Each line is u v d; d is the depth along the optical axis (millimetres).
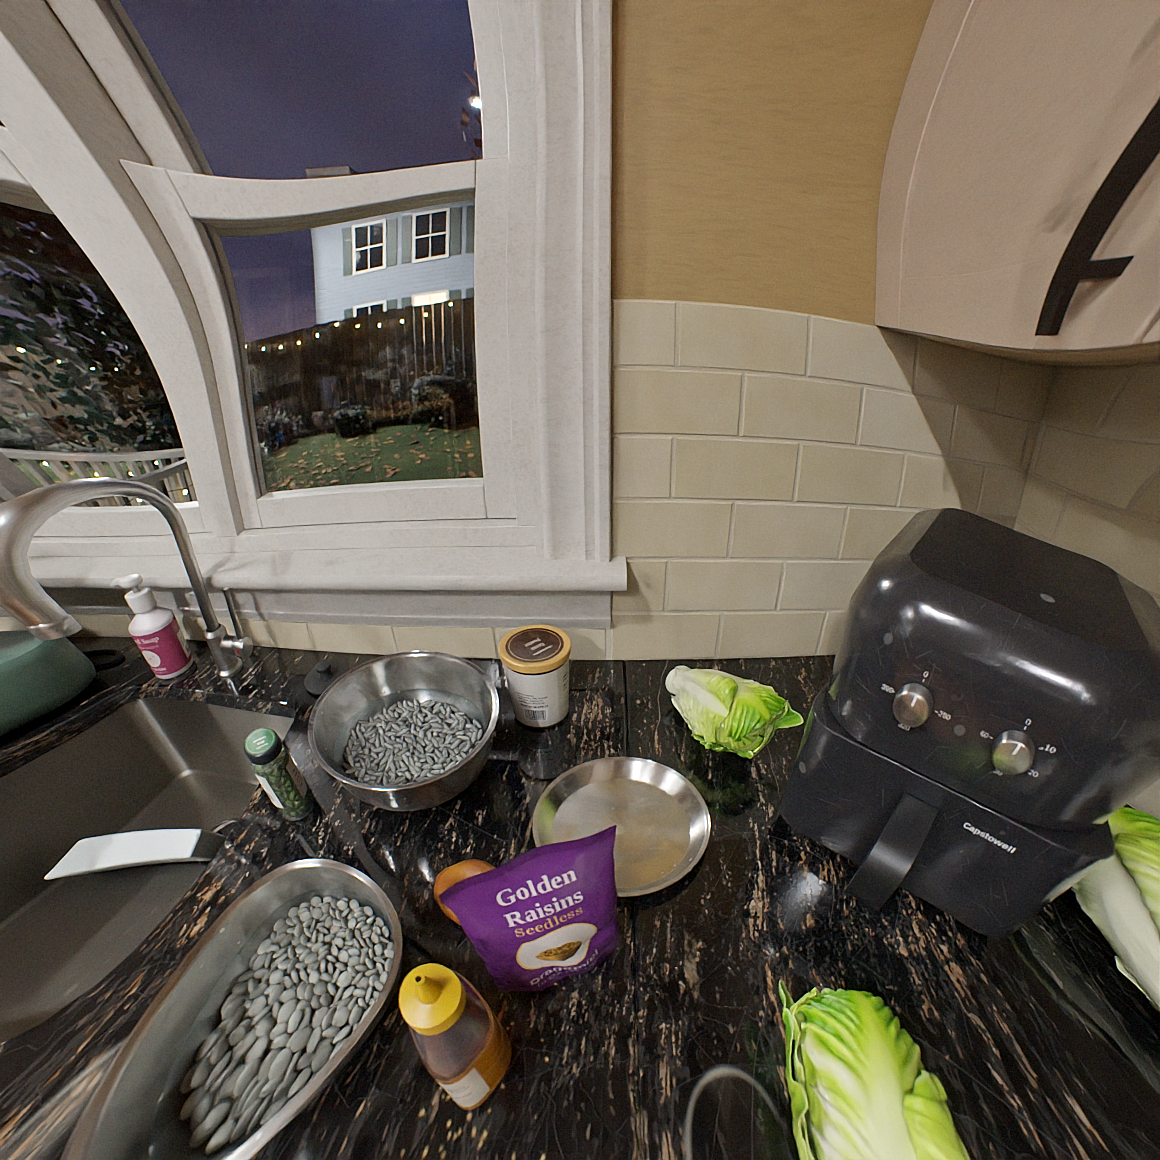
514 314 563
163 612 636
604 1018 318
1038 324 256
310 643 749
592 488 626
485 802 529
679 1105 270
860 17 390
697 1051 295
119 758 628
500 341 599
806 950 362
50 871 541
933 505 646
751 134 430
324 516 704
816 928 381
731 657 763
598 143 423
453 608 707
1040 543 399
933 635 316
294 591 692
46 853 567
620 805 529
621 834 495
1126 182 218
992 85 329
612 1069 286
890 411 585
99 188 468
